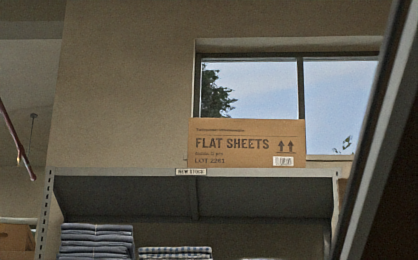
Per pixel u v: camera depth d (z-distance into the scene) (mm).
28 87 5671
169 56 4331
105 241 3435
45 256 3864
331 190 3570
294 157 3501
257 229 3834
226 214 3831
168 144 4086
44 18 4643
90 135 4149
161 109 4184
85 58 4372
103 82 4291
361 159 1131
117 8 4509
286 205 3718
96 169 3510
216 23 4404
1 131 6204
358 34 4290
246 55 4444
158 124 4144
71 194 3737
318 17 4363
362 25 4314
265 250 3782
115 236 3422
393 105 949
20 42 5233
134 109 4198
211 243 3821
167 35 4395
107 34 4433
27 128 6146
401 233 1327
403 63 884
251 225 3846
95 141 4130
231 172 3448
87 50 4395
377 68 970
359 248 1300
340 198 2007
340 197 2008
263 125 3581
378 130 1038
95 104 4232
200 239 3835
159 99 4213
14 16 4668
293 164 3485
